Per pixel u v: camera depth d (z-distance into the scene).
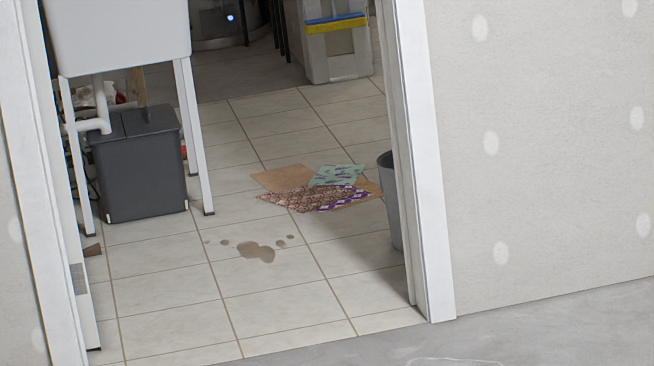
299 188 5.079
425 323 3.917
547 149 3.848
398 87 3.764
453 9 3.687
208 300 4.246
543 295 3.970
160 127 4.936
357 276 4.283
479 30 3.716
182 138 5.832
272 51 7.055
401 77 3.711
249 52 7.094
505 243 3.902
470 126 3.786
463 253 3.886
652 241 3.991
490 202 3.859
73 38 4.681
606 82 3.827
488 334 3.803
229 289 4.306
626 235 3.969
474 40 3.721
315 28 6.223
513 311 3.918
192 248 4.663
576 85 3.812
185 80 4.811
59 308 3.688
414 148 3.754
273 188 5.113
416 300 4.027
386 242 4.511
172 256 4.617
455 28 3.702
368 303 4.087
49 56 7.053
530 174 3.859
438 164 3.780
